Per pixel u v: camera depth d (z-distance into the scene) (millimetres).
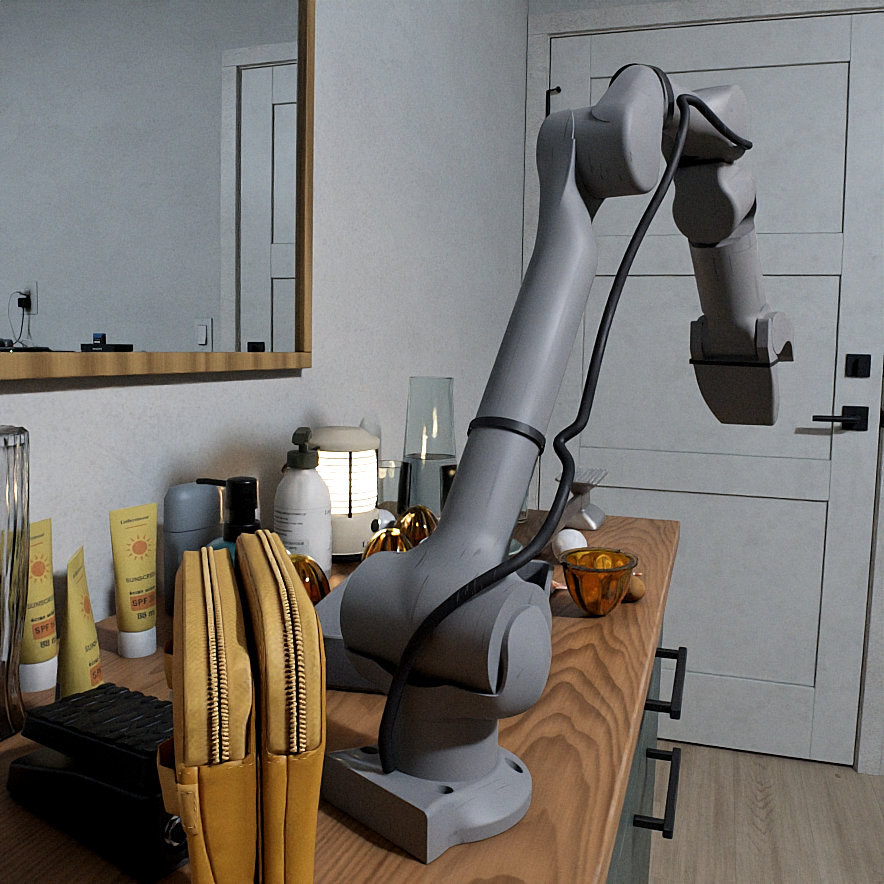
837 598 2165
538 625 430
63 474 723
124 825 389
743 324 803
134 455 812
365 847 416
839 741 2189
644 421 2299
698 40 2166
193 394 901
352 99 1246
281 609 247
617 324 2302
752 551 2234
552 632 747
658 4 2175
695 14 2148
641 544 1096
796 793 2063
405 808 412
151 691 599
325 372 1204
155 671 636
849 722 2177
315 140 1140
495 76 2003
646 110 552
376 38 1319
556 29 2265
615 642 723
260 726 237
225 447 965
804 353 2155
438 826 408
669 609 2317
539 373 496
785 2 2077
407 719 441
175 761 231
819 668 2192
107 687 484
